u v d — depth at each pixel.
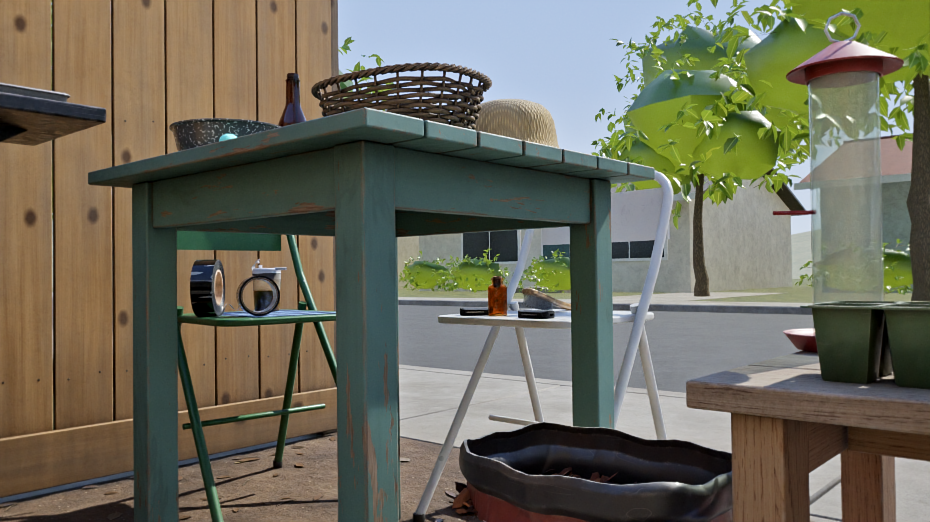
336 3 2.679
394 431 0.928
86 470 1.969
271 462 2.219
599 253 1.299
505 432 0.916
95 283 2.016
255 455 2.310
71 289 1.970
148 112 2.135
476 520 0.788
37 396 1.903
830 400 0.518
